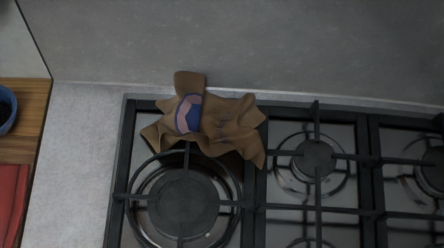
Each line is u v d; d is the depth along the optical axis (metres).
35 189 0.726
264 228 0.675
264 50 0.665
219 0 0.574
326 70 0.696
